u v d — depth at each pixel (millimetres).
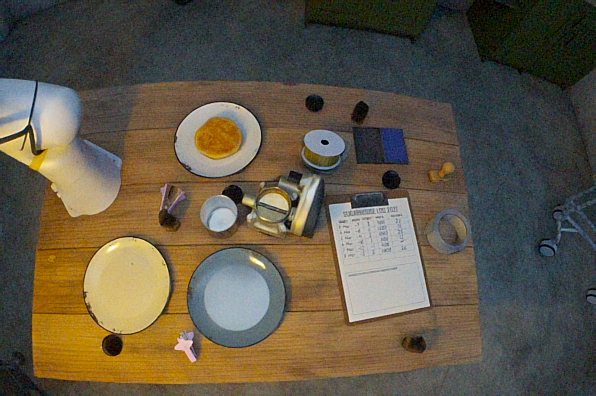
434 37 1995
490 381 1698
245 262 741
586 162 2191
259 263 745
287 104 830
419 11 1630
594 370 1914
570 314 1912
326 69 1739
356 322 787
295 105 835
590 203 1480
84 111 687
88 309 625
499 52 1924
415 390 1589
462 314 862
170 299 694
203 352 696
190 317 684
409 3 1571
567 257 1972
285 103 829
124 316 657
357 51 1812
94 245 661
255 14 1691
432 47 1970
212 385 1369
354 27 1826
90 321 637
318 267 787
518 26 1658
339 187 830
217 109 771
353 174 844
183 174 738
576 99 2218
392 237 838
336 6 1589
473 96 1978
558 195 2035
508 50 1901
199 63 1560
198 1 1614
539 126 2102
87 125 686
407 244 846
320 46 1756
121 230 684
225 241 743
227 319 716
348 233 812
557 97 2236
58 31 1342
